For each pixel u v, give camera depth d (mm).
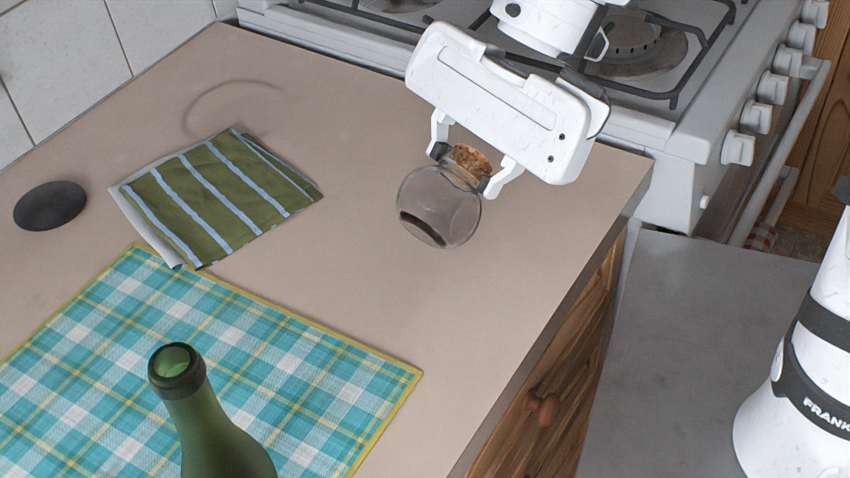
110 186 870
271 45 1059
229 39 1077
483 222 805
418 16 1050
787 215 1962
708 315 824
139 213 840
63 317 753
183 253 784
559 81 707
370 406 662
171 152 918
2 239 837
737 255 877
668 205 900
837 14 1555
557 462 1078
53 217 838
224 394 681
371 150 896
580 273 752
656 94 861
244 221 818
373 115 940
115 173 898
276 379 687
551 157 696
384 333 717
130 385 694
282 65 1025
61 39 918
